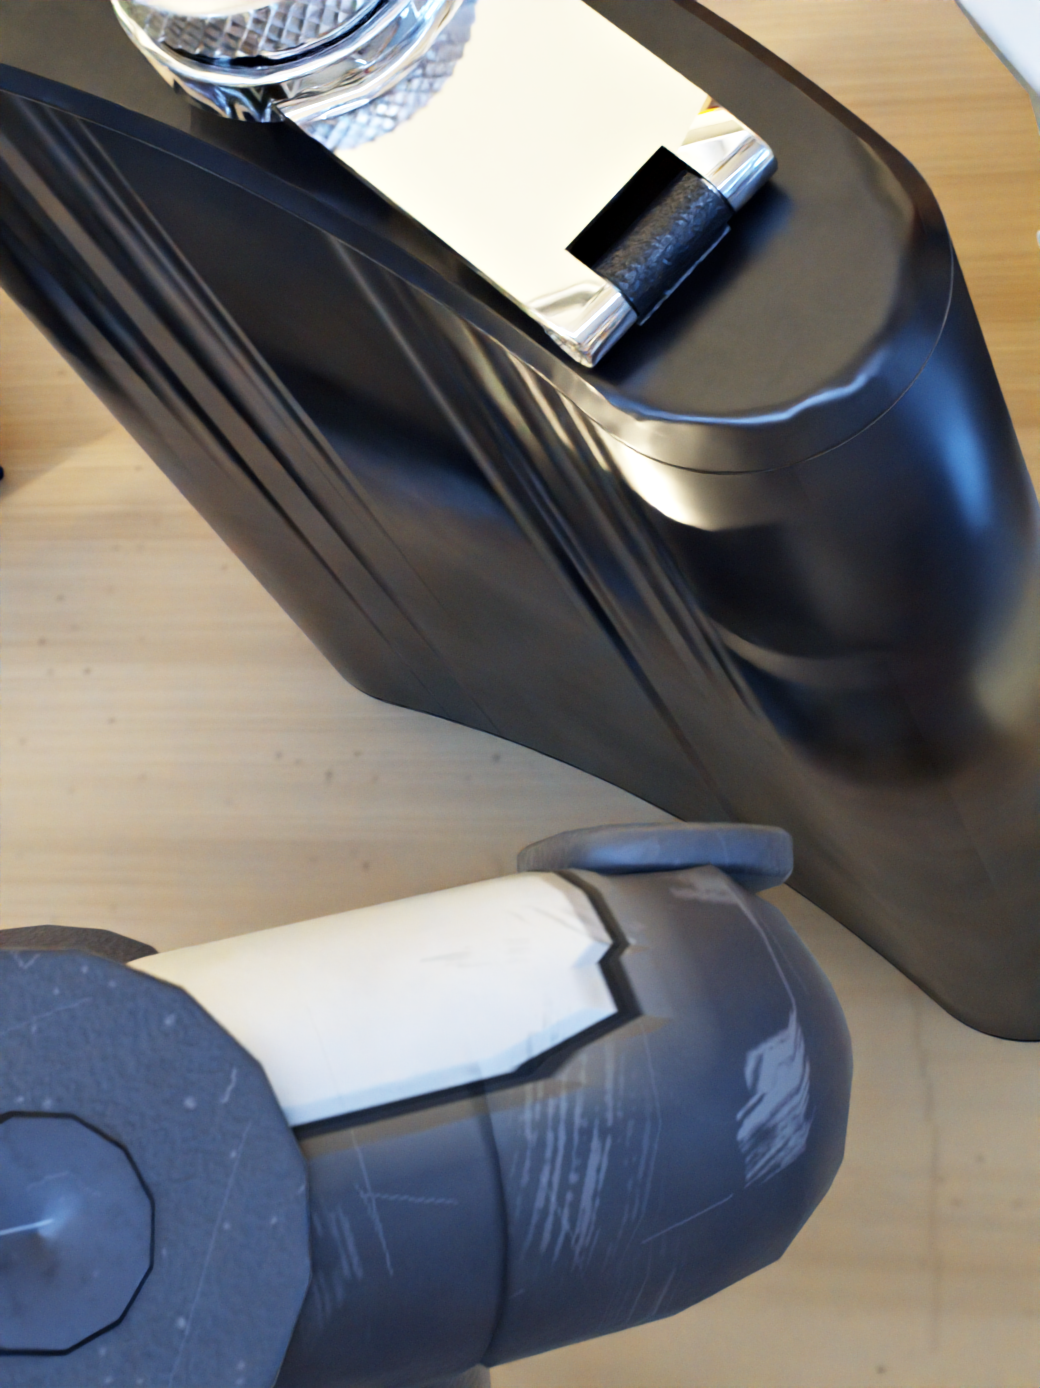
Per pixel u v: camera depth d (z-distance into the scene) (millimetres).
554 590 268
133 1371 141
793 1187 157
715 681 254
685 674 262
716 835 160
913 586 218
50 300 262
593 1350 312
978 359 209
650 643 261
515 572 271
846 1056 161
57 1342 140
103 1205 141
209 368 262
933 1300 305
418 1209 148
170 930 339
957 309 202
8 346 369
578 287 200
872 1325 306
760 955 156
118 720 349
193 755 345
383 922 156
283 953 153
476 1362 154
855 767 246
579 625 275
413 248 210
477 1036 151
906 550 214
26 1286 140
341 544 294
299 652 346
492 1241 149
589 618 269
